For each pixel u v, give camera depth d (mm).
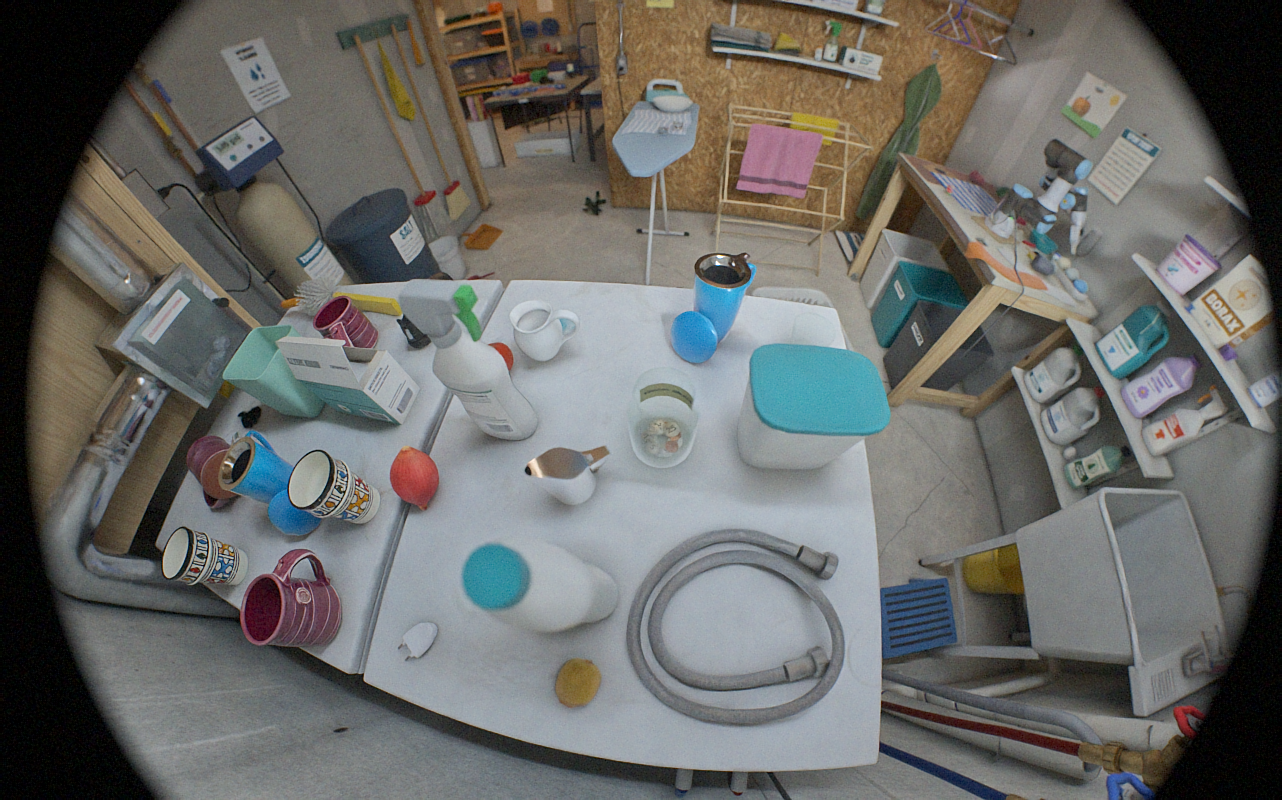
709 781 461
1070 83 760
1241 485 354
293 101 904
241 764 186
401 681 340
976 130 1426
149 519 638
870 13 1103
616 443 512
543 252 2313
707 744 320
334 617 357
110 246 233
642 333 616
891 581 1262
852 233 2322
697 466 495
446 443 511
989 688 695
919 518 1390
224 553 349
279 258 918
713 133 1999
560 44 3653
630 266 2211
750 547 438
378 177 1541
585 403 546
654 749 318
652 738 324
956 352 1357
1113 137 659
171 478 524
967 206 1166
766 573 420
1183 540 494
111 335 269
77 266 195
